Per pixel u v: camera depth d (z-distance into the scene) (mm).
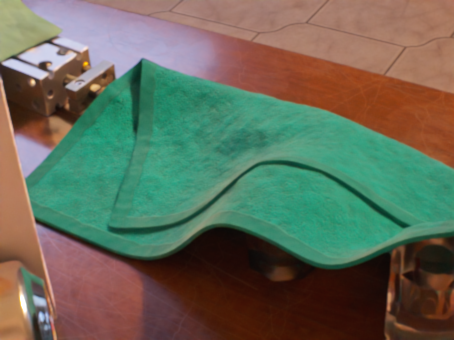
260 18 2259
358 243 390
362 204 409
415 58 2083
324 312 400
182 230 429
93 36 598
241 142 476
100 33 600
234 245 437
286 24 2230
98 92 518
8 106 539
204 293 413
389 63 2071
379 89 533
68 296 415
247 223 383
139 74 528
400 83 537
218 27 2235
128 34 597
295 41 2165
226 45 579
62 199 465
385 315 397
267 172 410
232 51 573
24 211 354
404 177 440
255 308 404
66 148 494
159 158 486
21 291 328
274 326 396
